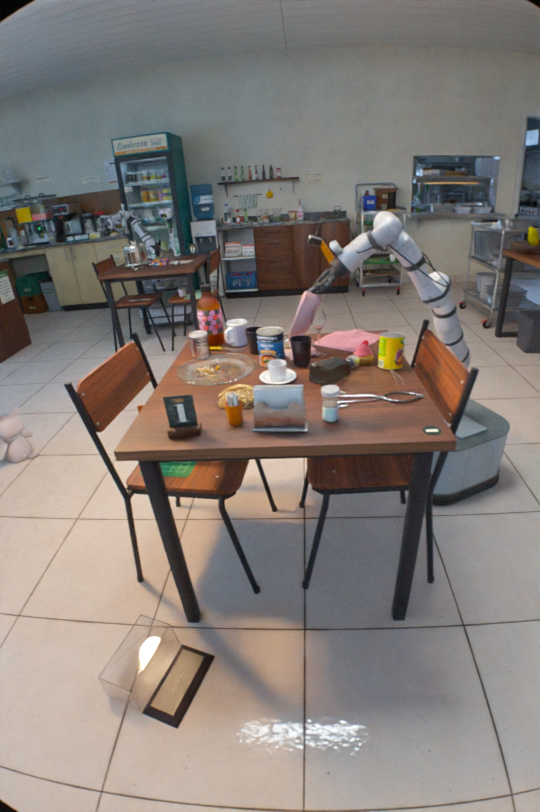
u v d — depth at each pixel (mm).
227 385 1253
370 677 1164
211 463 1402
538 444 2127
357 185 4939
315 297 1339
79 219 5143
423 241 5275
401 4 3005
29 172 5006
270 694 1140
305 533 1696
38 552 1669
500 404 2524
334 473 1313
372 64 4301
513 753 928
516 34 3454
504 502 1769
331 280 1283
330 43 4106
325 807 873
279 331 1334
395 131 4652
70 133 4770
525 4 2559
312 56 4293
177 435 1000
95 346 4000
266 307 4858
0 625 1355
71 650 1276
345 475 1301
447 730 1009
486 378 2854
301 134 4726
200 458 969
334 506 1826
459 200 9188
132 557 1632
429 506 1257
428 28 3581
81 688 1163
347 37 3916
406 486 1273
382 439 944
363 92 4459
